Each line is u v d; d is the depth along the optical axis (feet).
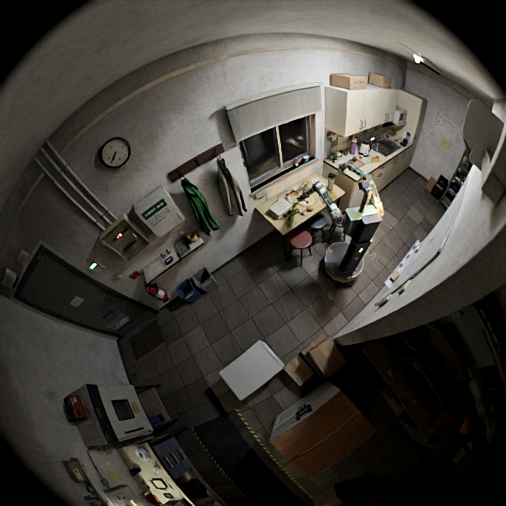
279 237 9.762
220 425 5.994
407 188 9.522
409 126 6.865
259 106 4.272
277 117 4.827
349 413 3.570
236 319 8.224
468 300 0.853
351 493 2.697
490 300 1.513
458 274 0.926
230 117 4.187
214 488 4.123
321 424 3.617
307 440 3.448
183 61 2.509
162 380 7.386
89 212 3.904
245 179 6.438
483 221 0.724
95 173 3.357
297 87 4.115
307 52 3.302
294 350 7.073
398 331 2.205
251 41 2.624
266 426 5.713
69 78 0.506
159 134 3.734
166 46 1.454
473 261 0.728
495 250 0.477
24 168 1.670
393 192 9.604
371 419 4.756
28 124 0.511
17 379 1.568
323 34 2.525
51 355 3.840
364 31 1.132
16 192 1.811
